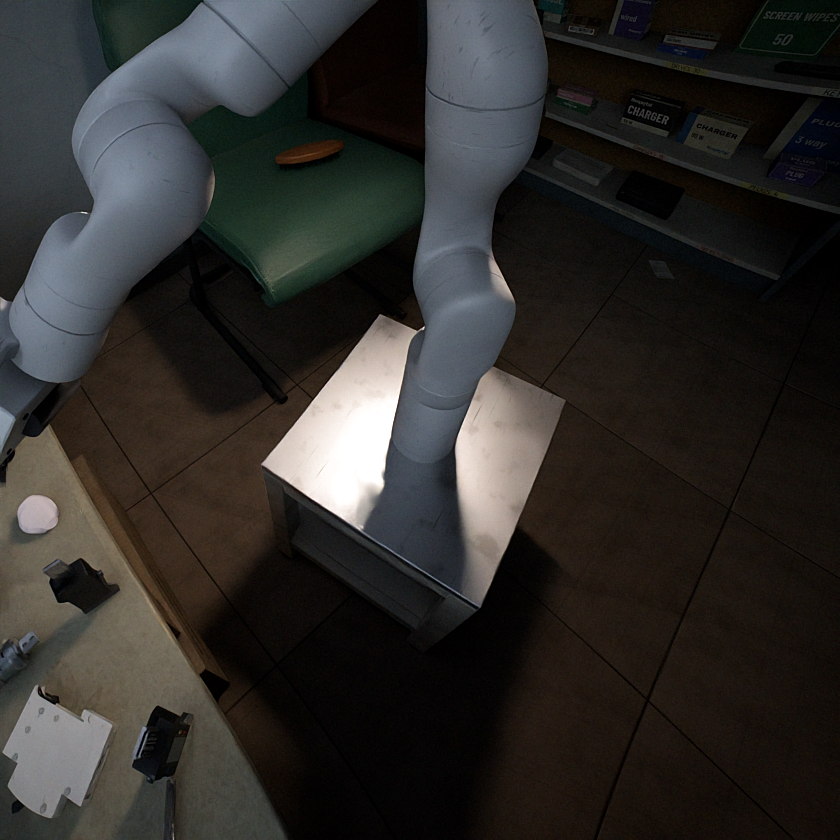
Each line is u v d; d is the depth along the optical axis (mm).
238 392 1277
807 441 970
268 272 917
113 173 254
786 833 618
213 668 700
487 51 308
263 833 307
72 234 305
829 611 768
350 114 1354
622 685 723
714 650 742
